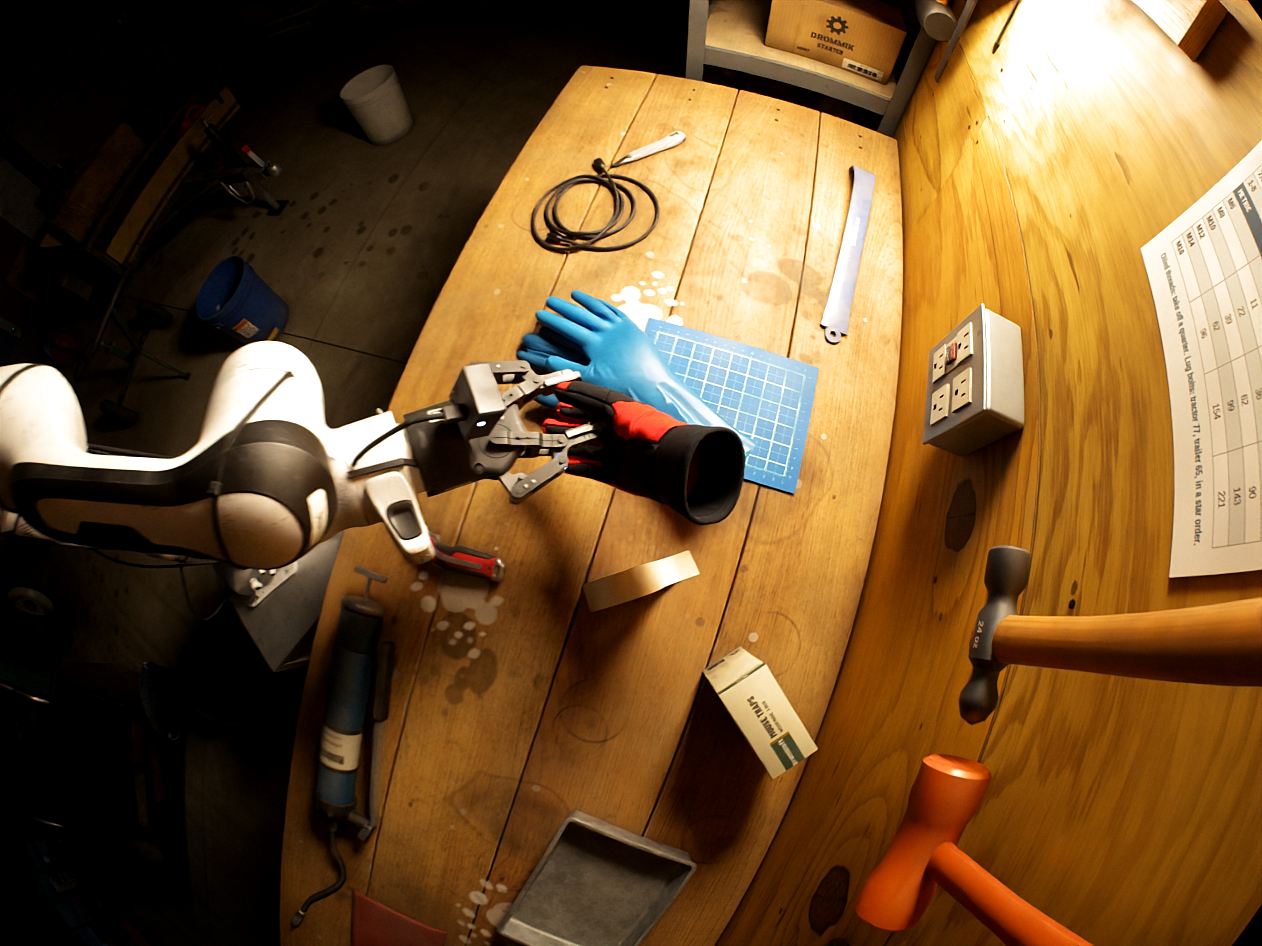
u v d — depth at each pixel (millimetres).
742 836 486
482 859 493
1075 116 207
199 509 201
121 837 1101
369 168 1968
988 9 306
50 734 1188
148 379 1810
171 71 2718
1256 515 69
